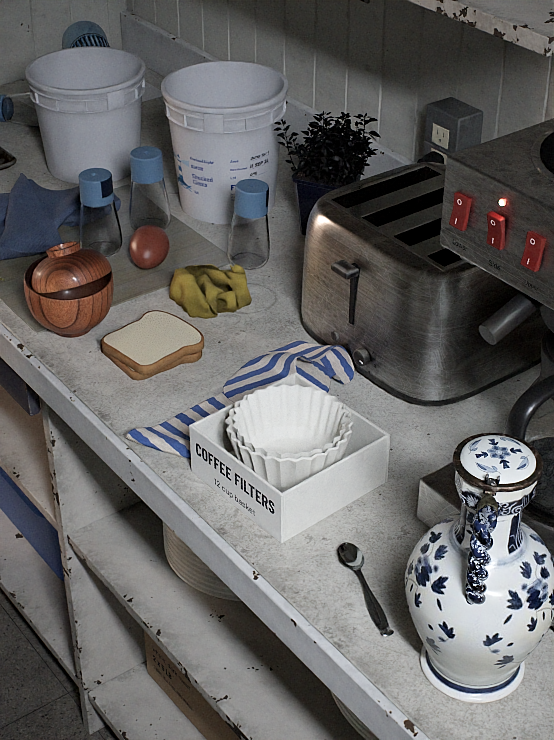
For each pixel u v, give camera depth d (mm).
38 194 2012
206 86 2038
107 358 1693
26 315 1776
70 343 1723
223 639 1759
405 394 1597
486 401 1613
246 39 2254
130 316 1779
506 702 1212
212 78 2035
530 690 1224
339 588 1338
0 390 2247
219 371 1668
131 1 2543
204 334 1741
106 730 2212
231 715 1650
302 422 1507
